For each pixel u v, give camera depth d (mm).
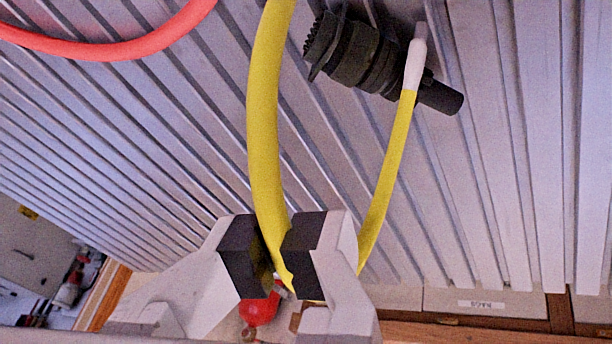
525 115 268
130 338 76
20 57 338
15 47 329
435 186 352
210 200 469
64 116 396
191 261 103
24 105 396
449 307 835
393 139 211
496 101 264
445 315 829
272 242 107
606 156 280
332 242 96
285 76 288
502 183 328
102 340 77
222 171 411
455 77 271
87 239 690
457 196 356
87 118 389
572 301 747
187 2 256
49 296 2273
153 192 486
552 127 271
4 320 2520
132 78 327
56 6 284
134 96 348
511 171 314
